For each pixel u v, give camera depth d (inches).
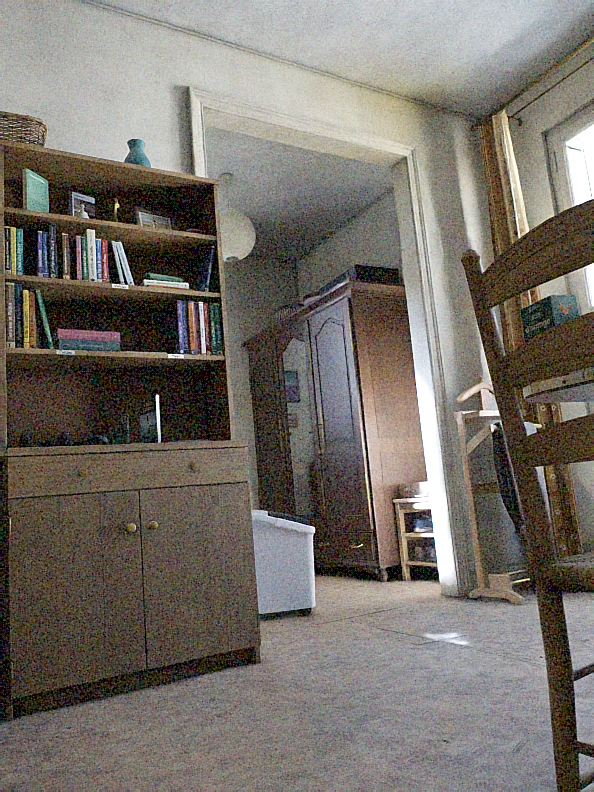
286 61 127.71
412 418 165.95
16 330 84.20
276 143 157.47
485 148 140.55
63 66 104.23
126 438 88.78
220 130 149.89
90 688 77.68
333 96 132.84
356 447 159.98
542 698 64.19
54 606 75.63
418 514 161.09
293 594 118.44
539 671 73.07
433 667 78.37
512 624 97.51
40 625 74.52
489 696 66.15
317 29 120.05
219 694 75.02
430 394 132.31
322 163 168.94
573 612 102.11
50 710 74.57
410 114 143.54
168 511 84.57
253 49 123.88
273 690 74.73
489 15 120.34
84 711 73.07
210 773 53.30
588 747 33.38
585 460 32.57
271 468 201.16
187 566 84.48
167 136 111.46
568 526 125.52
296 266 237.08
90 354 87.54
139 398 99.44
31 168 92.81
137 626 79.91
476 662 78.89
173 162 111.10
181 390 103.15
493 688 68.56
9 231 85.63
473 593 121.43
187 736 62.30
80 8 107.68
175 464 86.24
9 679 72.60
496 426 119.13
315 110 129.65
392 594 134.44
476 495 123.34
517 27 124.21
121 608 79.35
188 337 96.31
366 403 159.59
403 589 139.70
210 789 50.32
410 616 110.17
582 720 57.63
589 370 42.57
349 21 118.72
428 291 135.23
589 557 37.93
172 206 108.39
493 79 139.74
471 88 142.26
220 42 120.61
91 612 77.54
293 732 60.90
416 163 139.92
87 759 58.69
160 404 100.96
